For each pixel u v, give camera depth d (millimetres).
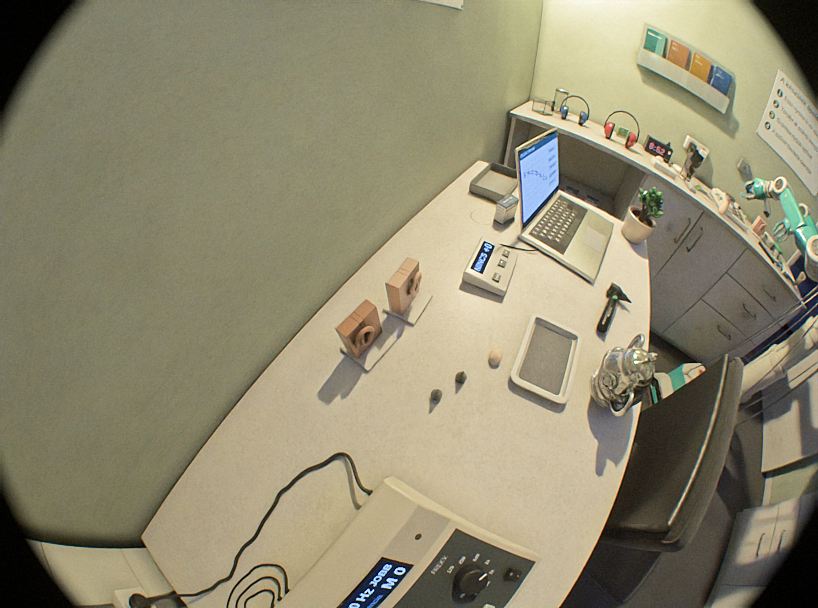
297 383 447
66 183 80
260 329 415
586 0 523
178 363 282
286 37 195
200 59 138
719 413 228
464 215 706
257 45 177
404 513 233
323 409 421
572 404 406
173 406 288
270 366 465
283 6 160
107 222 139
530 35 737
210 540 258
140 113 120
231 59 165
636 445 431
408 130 500
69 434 114
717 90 389
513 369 437
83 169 92
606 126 811
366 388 443
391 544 213
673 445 290
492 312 525
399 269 469
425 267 597
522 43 718
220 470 341
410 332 504
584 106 982
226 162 239
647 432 428
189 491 306
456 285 566
